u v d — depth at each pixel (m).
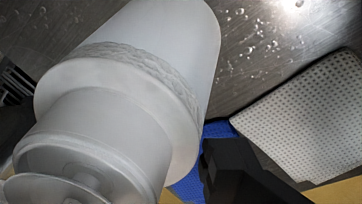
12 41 0.365
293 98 0.307
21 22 0.341
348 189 1.668
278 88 0.309
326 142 0.336
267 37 0.282
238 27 0.283
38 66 0.382
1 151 0.870
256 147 0.383
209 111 0.362
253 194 0.080
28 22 0.339
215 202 0.088
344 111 0.303
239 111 0.350
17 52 0.375
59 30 0.336
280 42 0.283
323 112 0.311
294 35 0.275
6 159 0.868
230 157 0.084
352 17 0.251
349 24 0.256
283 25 0.271
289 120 0.328
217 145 0.089
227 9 0.274
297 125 0.330
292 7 0.259
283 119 0.329
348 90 0.286
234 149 0.088
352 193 1.682
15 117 0.965
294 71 0.299
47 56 0.367
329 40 0.270
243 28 0.282
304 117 0.321
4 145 0.885
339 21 0.256
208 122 0.374
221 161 0.082
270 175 0.079
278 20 0.269
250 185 0.080
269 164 0.398
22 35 0.354
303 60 0.289
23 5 0.325
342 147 0.335
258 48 0.292
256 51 0.295
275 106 0.318
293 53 0.287
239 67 0.311
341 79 0.280
